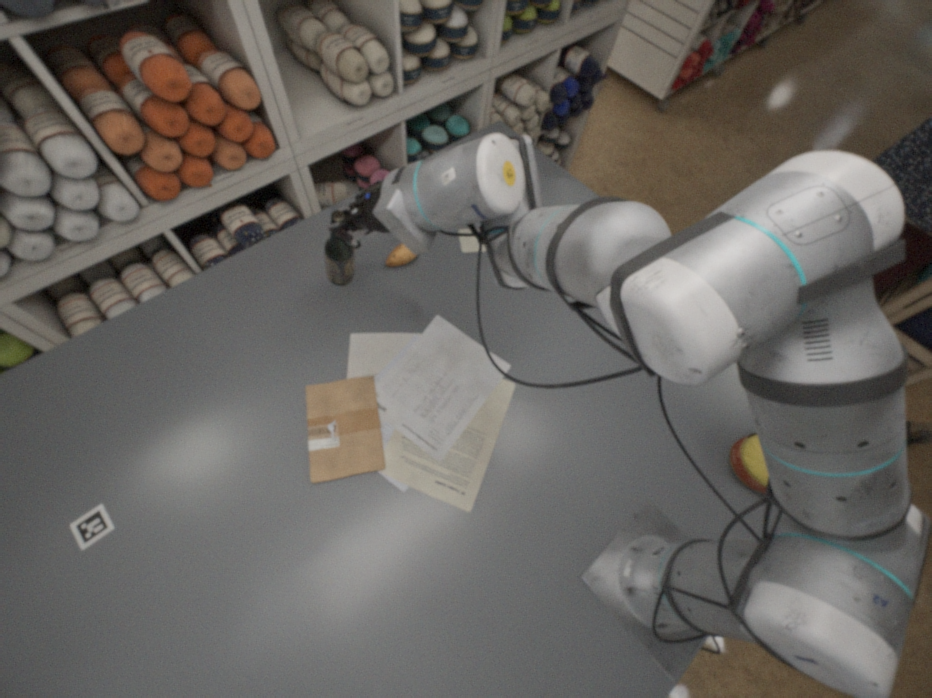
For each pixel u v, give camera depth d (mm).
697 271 273
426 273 1072
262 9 1147
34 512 758
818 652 394
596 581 768
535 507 830
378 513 802
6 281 852
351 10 1128
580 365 984
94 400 858
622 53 2708
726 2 2339
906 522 412
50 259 878
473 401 920
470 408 912
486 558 781
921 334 1760
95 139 790
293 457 837
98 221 906
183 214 1003
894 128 2924
